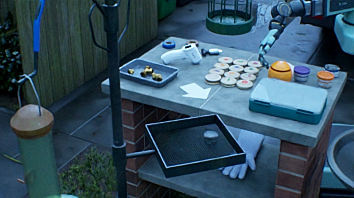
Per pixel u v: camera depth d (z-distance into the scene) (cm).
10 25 423.8
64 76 349.3
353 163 179.2
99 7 98.9
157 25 468.3
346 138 185.8
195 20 517.1
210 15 93.2
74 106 353.5
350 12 222.6
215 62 222.5
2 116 340.3
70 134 320.6
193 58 217.9
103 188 271.4
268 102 178.5
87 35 362.9
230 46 453.0
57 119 337.2
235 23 87.3
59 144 309.8
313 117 173.3
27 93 317.7
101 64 387.9
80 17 350.4
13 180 275.9
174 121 131.9
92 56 374.6
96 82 387.8
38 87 326.3
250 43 460.8
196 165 115.5
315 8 210.7
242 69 212.5
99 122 334.0
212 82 202.7
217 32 88.6
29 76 84.8
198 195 211.4
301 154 176.6
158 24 506.0
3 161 292.2
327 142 224.4
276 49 448.6
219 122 132.9
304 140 170.1
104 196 265.3
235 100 191.0
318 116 173.0
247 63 218.5
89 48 368.9
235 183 214.6
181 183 214.8
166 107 193.1
